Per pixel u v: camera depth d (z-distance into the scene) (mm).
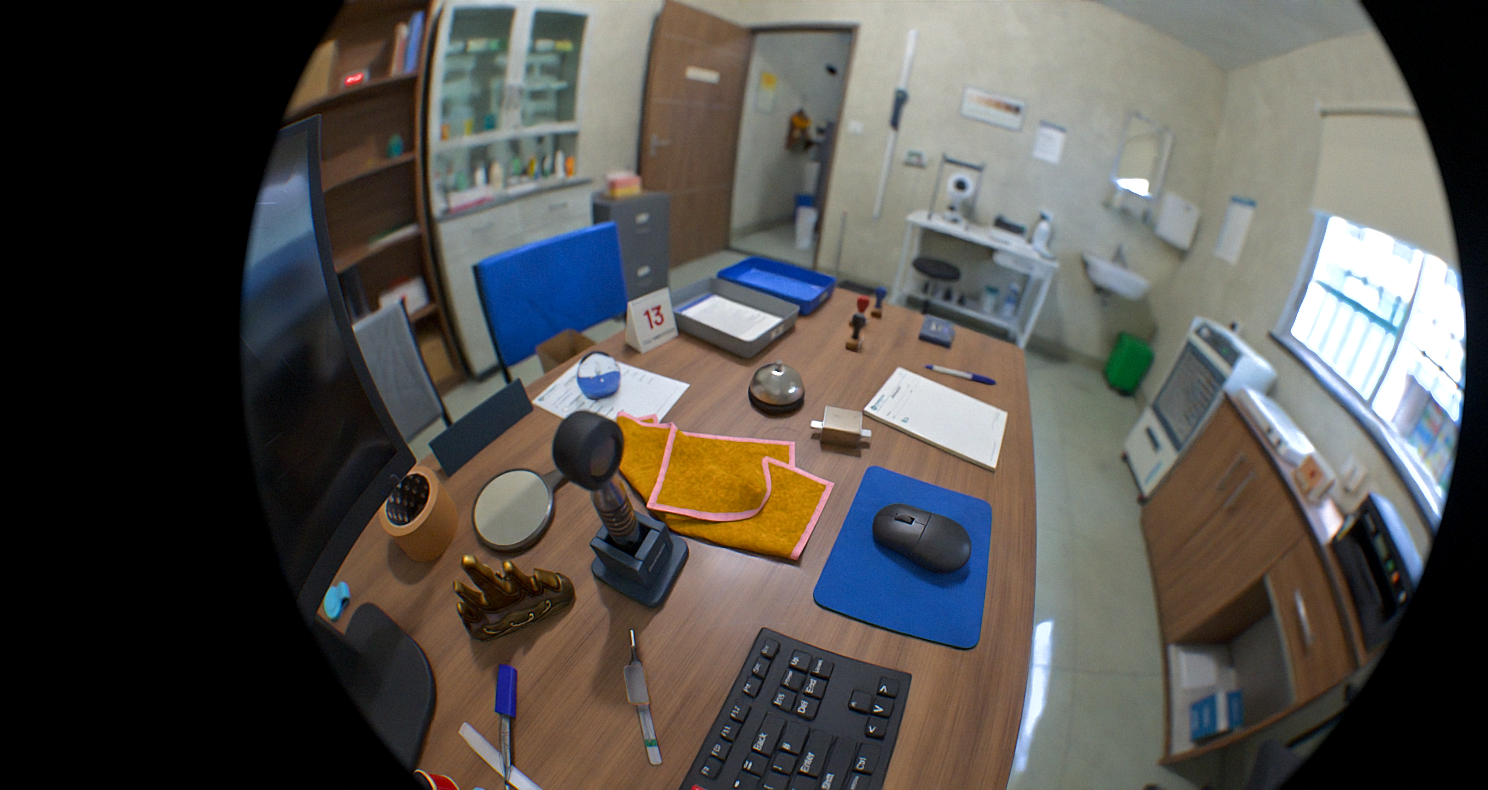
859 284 2990
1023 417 609
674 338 626
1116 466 1625
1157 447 1335
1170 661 630
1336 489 421
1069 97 1879
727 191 3073
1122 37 1499
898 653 259
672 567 281
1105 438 1832
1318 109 459
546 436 371
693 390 520
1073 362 2638
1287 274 910
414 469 198
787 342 685
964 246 2622
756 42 2703
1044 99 1954
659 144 2127
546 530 271
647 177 2160
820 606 292
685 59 1940
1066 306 2517
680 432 415
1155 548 1049
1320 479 401
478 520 231
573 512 302
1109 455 1700
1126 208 1956
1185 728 377
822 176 3689
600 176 1953
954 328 876
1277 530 481
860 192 2714
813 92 4026
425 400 409
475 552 208
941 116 2264
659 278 2205
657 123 2021
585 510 309
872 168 2601
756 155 3549
